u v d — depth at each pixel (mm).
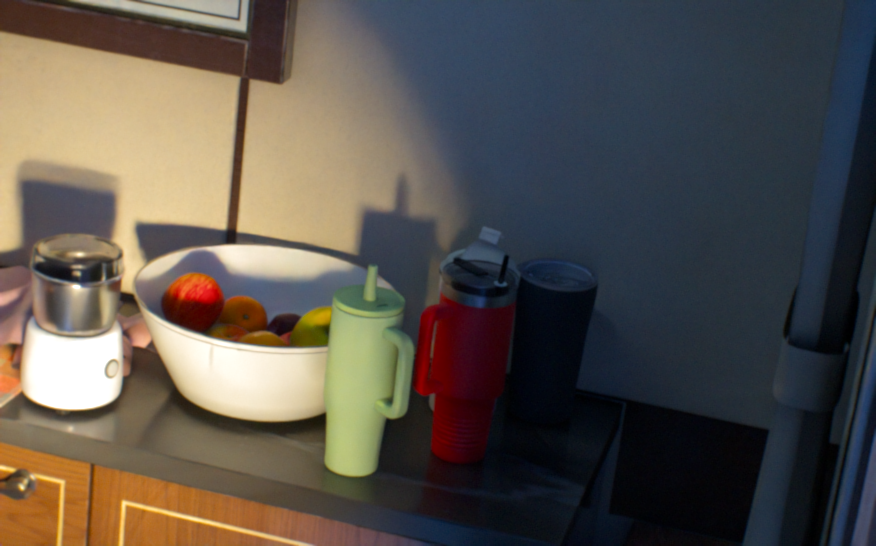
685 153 2262
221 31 2328
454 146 2328
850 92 1310
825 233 1389
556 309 2242
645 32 2230
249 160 2399
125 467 2137
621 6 2228
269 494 2103
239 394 2168
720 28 2208
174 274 2328
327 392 2101
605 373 2369
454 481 2143
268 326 2324
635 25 2231
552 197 2318
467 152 2327
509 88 2290
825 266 1411
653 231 2300
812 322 1455
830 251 1397
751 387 2328
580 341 2277
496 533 2051
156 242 2464
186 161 2420
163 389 2270
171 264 2326
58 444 2150
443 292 2128
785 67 2203
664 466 2398
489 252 2256
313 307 2378
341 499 2083
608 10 2233
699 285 2306
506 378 2410
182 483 2126
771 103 2219
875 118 1351
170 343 2165
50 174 2472
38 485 2187
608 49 2247
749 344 2313
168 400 2245
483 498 2114
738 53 2211
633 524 2417
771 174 2244
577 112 2278
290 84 2356
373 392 2083
